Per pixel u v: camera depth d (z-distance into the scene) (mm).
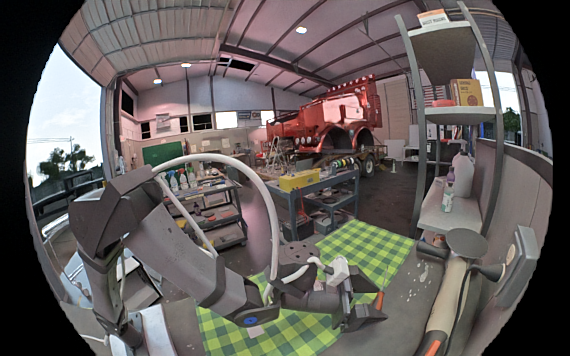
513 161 132
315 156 6220
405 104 6015
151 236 112
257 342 208
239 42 4847
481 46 137
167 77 5604
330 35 4445
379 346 156
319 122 3156
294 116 5497
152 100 5871
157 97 5998
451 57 384
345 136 3728
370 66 5983
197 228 192
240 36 4612
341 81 8246
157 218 132
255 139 9379
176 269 124
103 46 1198
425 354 69
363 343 176
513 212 108
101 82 1970
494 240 182
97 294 67
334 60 6116
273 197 3635
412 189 2913
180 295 1014
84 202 70
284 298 205
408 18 2576
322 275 396
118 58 1976
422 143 460
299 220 1570
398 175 4106
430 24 299
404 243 445
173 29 2182
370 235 542
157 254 115
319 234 1610
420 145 468
